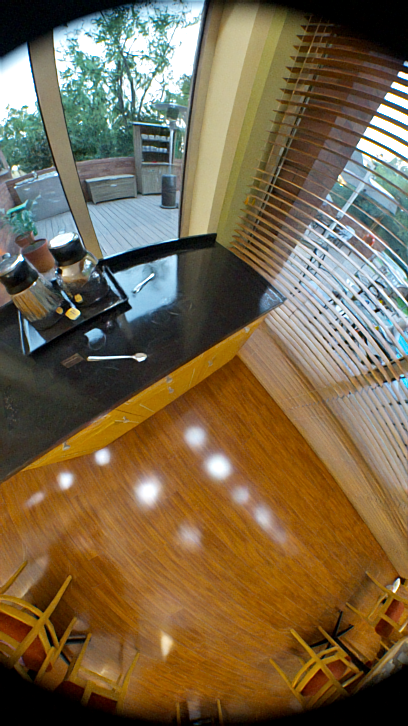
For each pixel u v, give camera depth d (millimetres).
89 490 836
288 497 1052
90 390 372
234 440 1203
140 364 431
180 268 644
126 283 552
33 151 2269
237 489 1038
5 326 376
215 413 1271
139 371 422
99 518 765
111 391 384
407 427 488
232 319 566
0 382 307
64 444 387
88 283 401
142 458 1022
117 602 476
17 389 317
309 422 1135
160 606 520
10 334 371
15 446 259
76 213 434
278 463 1172
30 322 354
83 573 534
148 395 608
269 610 553
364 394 670
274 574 729
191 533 842
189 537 826
